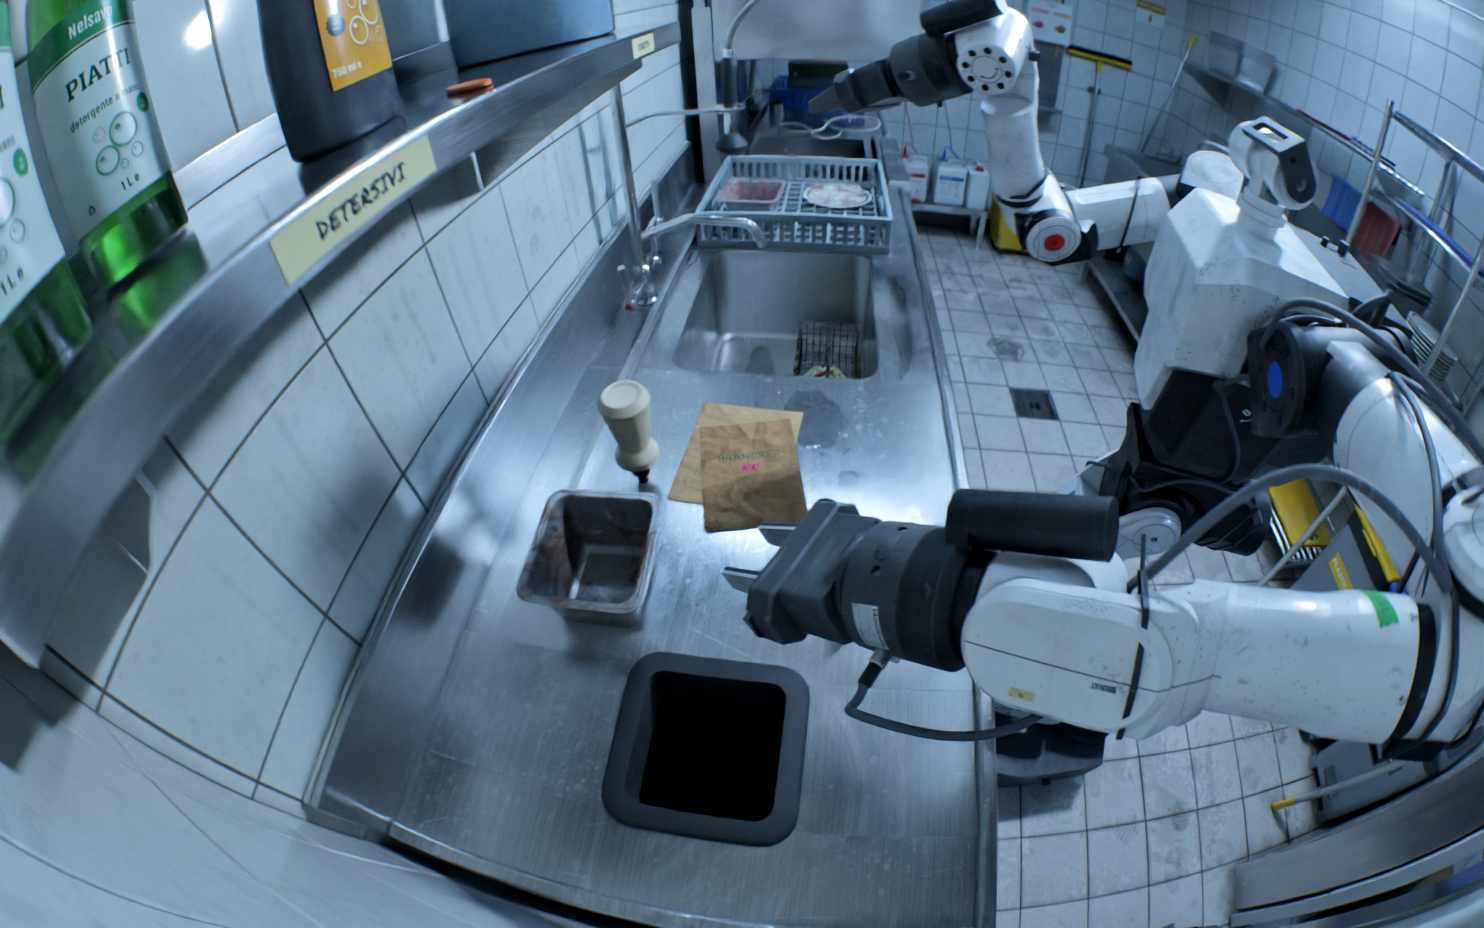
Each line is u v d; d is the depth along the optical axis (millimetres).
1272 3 1299
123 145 119
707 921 437
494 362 790
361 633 515
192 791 199
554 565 703
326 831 380
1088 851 1067
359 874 274
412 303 586
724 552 779
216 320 125
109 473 85
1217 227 434
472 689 631
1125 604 207
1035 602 234
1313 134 1363
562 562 725
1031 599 236
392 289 546
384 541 563
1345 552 1104
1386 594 139
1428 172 757
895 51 541
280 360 396
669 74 1427
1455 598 95
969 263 3135
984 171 2980
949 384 991
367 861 340
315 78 187
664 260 1382
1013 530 280
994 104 553
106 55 82
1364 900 496
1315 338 289
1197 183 543
